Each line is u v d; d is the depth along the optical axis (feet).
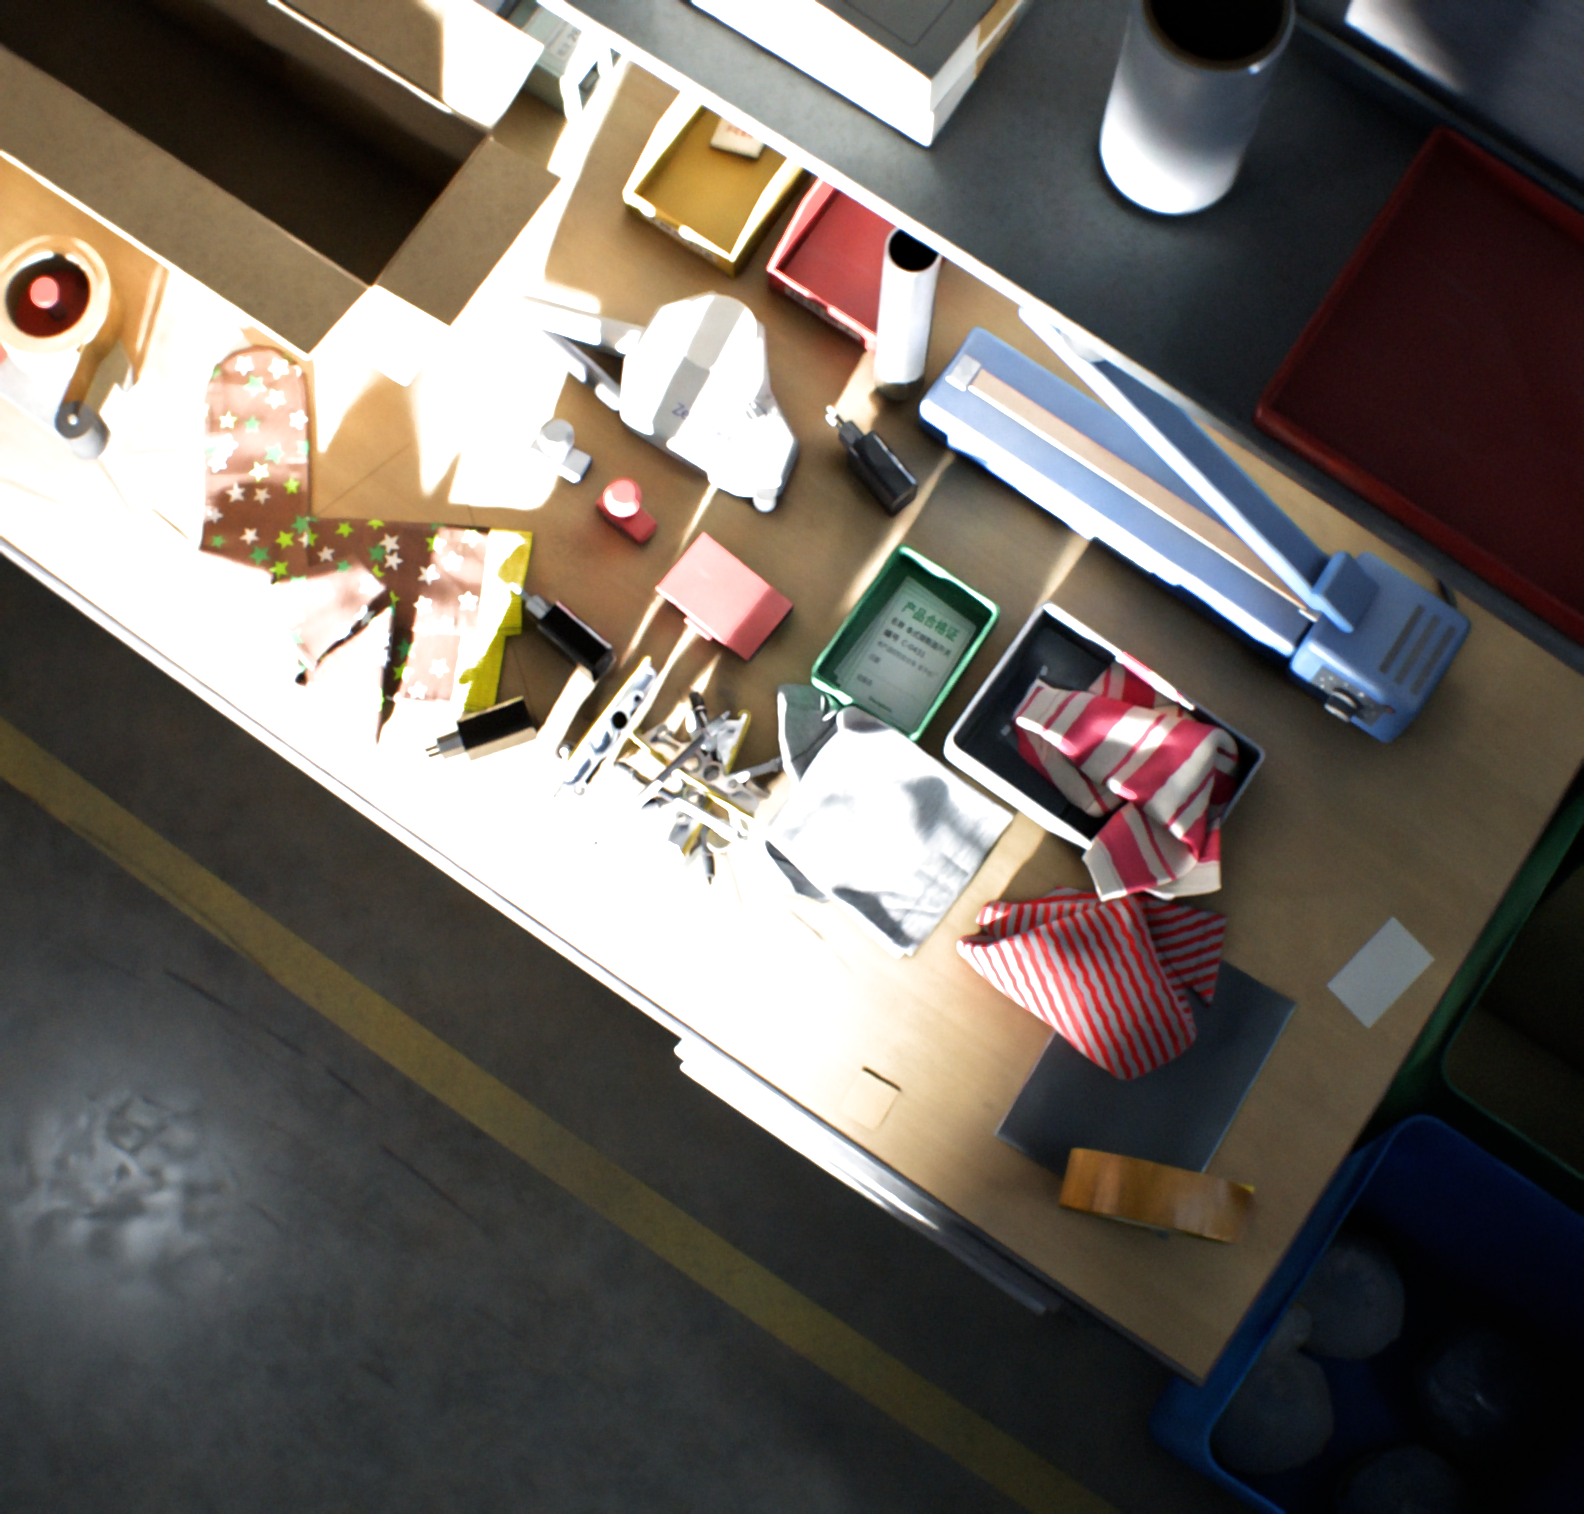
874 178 5.374
